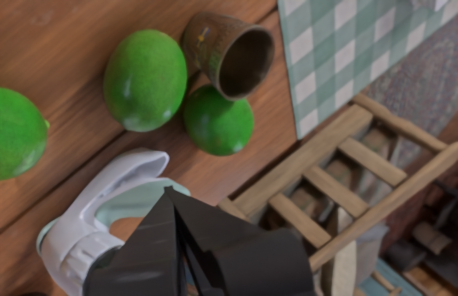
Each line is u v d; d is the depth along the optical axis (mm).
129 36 242
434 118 2337
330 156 1429
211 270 96
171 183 298
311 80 388
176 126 339
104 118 296
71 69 258
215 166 403
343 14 350
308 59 366
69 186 322
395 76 1809
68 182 319
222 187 434
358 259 2074
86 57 258
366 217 1223
